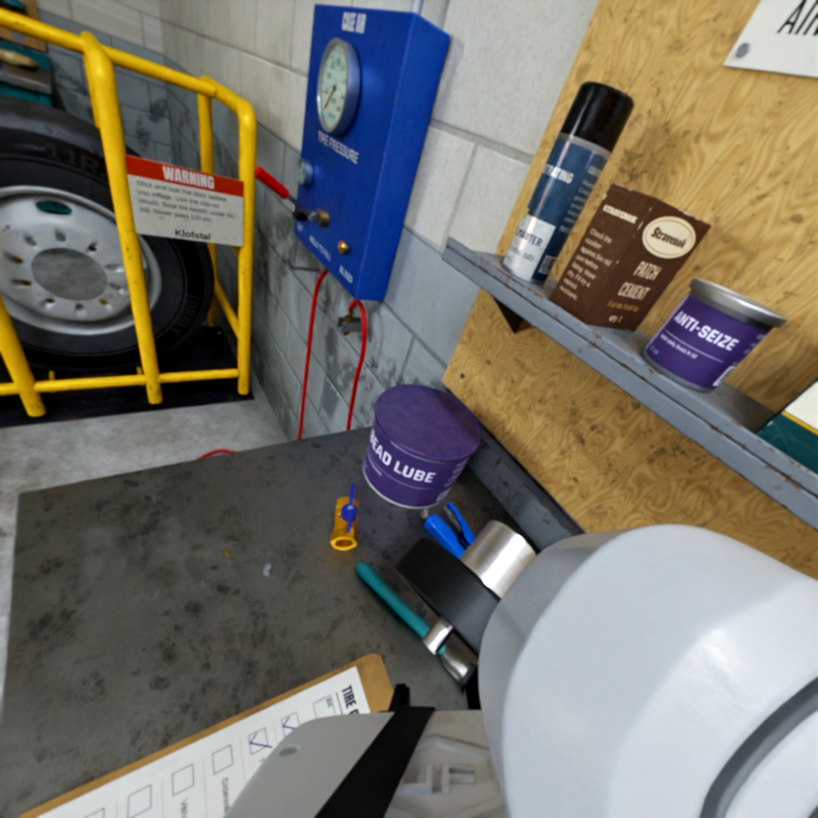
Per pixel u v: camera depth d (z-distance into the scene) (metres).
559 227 0.452
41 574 0.409
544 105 0.564
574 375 0.569
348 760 0.095
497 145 0.642
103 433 1.571
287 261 1.191
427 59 0.678
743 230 0.392
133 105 2.984
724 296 0.316
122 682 0.364
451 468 0.594
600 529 0.574
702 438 0.306
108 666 0.370
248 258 1.551
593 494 0.574
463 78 0.674
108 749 0.329
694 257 0.429
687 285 0.438
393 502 0.638
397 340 0.969
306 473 0.631
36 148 1.233
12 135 1.192
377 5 0.829
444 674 0.461
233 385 2.047
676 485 0.481
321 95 0.863
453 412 0.668
